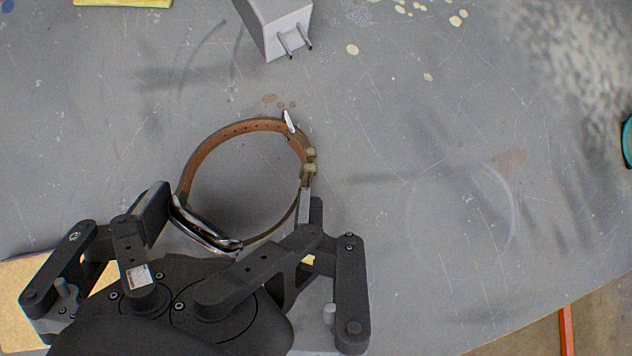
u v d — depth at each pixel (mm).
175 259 145
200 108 232
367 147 244
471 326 250
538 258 258
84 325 83
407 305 245
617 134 270
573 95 264
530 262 257
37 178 218
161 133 229
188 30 231
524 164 257
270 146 237
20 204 216
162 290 128
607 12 273
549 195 259
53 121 220
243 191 234
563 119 262
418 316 246
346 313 123
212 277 125
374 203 243
